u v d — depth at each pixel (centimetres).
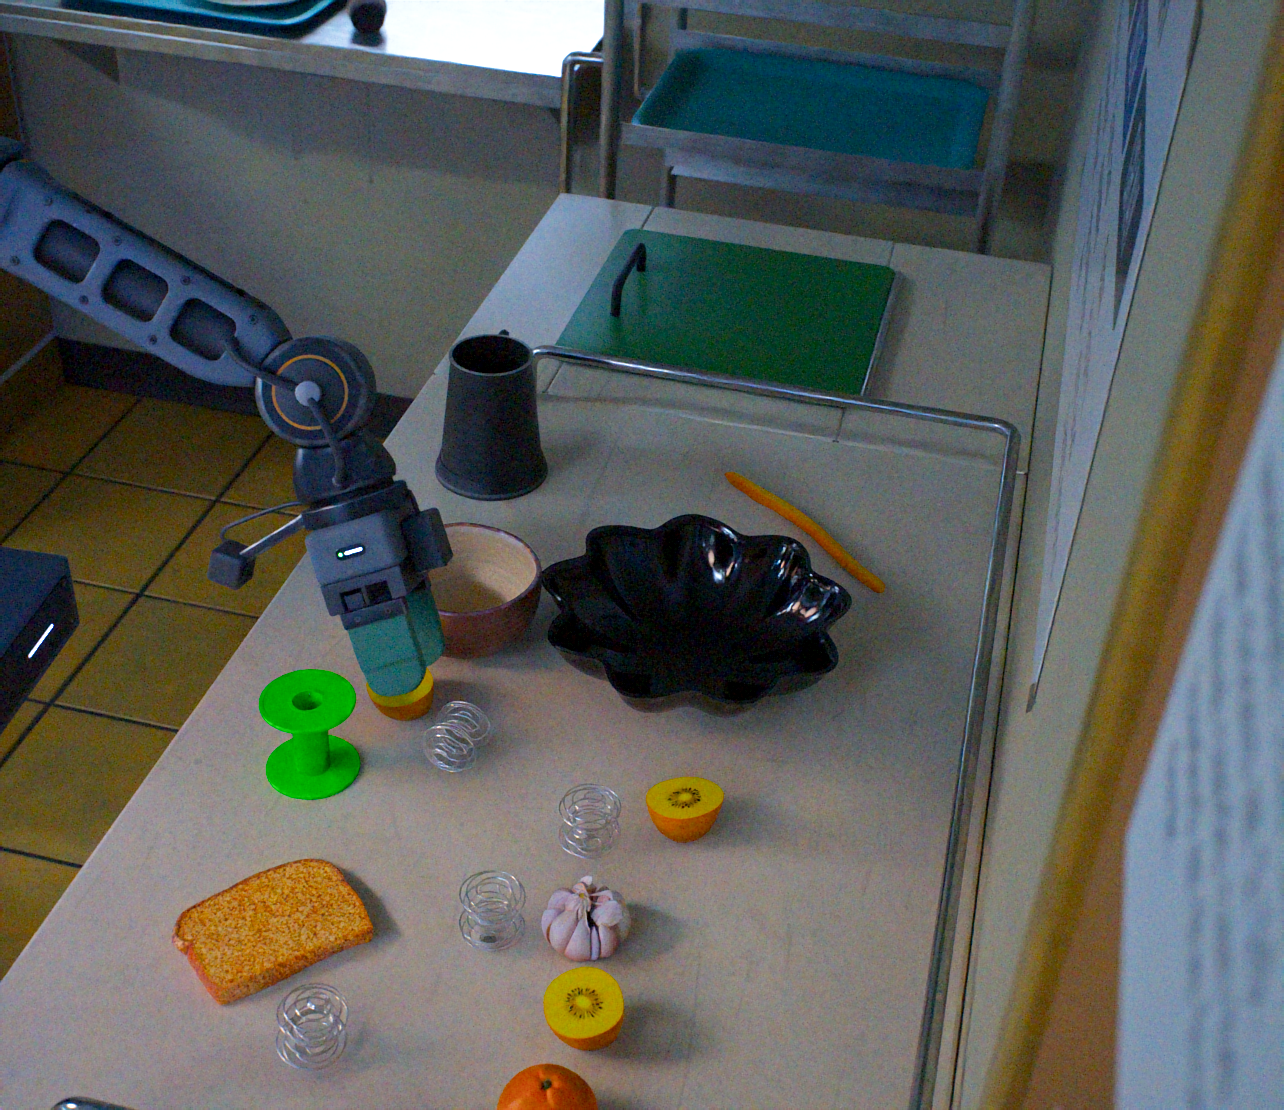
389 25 278.9
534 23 282.7
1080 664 78.3
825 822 126.9
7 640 141.6
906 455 168.7
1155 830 38.7
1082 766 47.5
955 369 183.1
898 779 131.1
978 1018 99.4
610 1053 109.3
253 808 125.5
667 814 122.2
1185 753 36.6
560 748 132.2
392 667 108.1
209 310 106.5
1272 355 35.5
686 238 203.9
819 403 175.3
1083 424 102.2
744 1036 110.8
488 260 319.9
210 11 274.1
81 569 308.3
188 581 306.8
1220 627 35.2
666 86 241.5
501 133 304.4
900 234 296.6
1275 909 25.8
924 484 164.7
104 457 338.0
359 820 125.0
